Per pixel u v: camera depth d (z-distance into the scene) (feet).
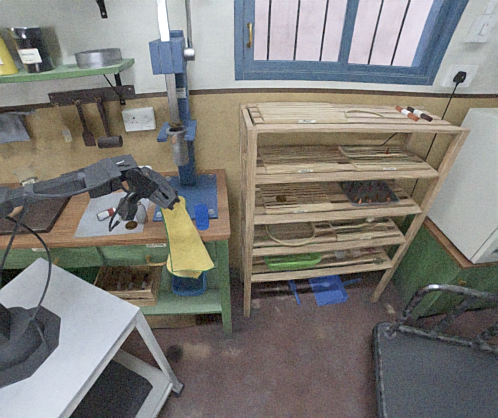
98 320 2.234
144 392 3.224
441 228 4.282
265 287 5.655
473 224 3.647
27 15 2.646
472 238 3.672
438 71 3.377
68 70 2.550
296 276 4.444
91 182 1.617
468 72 3.296
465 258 3.839
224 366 4.334
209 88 3.367
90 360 1.949
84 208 3.357
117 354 3.785
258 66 3.268
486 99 3.677
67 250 3.005
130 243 2.955
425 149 4.172
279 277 4.436
